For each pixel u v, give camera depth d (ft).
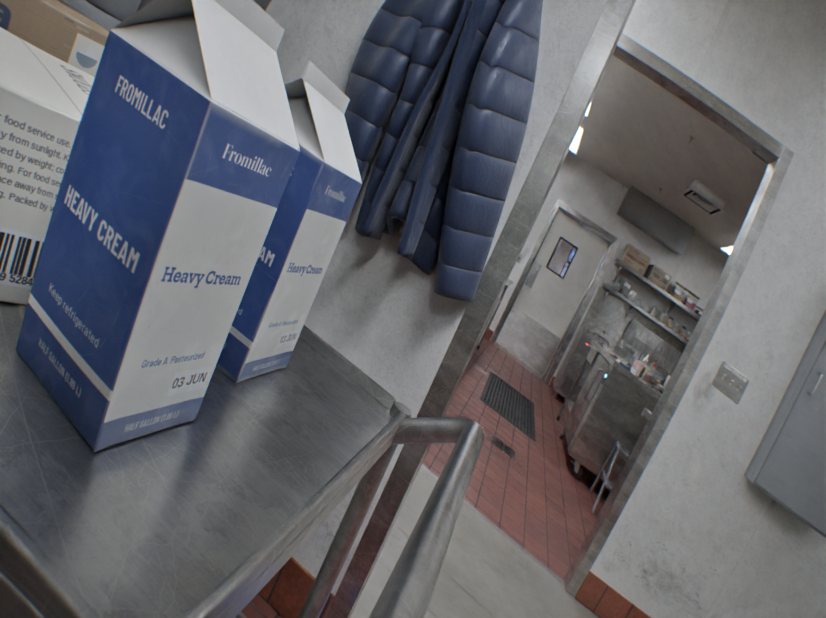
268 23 1.106
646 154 19.114
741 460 7.841
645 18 7.987
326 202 1.532
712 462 7.964
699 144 15.165
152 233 0.900
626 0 3.872
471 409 14.395
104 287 0.935
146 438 1.094
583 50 3.978
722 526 7.941
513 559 8.508
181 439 1.164
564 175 25.783
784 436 7.281
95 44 1.891
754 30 7.546
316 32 4.545
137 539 0.862
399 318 4.440
